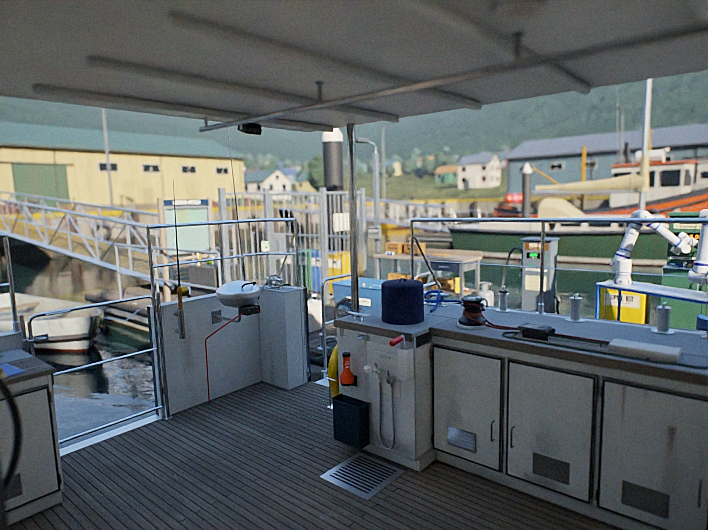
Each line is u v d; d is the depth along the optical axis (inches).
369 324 129.88
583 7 54.09
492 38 60.82
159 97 93.70
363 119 125.55
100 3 49.66
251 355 189.67
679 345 105.31
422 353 123.79
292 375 185.30
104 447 144.13
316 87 88.84
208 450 140.78
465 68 78.42
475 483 121.14
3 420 105.27
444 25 54.07
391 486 120.80
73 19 53.70
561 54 58.58
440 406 126.42
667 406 92.75
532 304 275.87
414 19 56.38
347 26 58.08
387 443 130.25
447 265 293.17
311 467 130.37
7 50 63.61
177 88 86.83
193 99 96.28
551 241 263.87
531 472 112.27
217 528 106.87
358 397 135.16
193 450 141.01
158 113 109.72
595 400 101.46
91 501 117.86
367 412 132.03
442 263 295.25
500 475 120.52
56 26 55.64
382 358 127.53
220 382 179.66
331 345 239.82
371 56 70.50
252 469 130.15
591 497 103.83
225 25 56.71
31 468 110.00
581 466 104.67
